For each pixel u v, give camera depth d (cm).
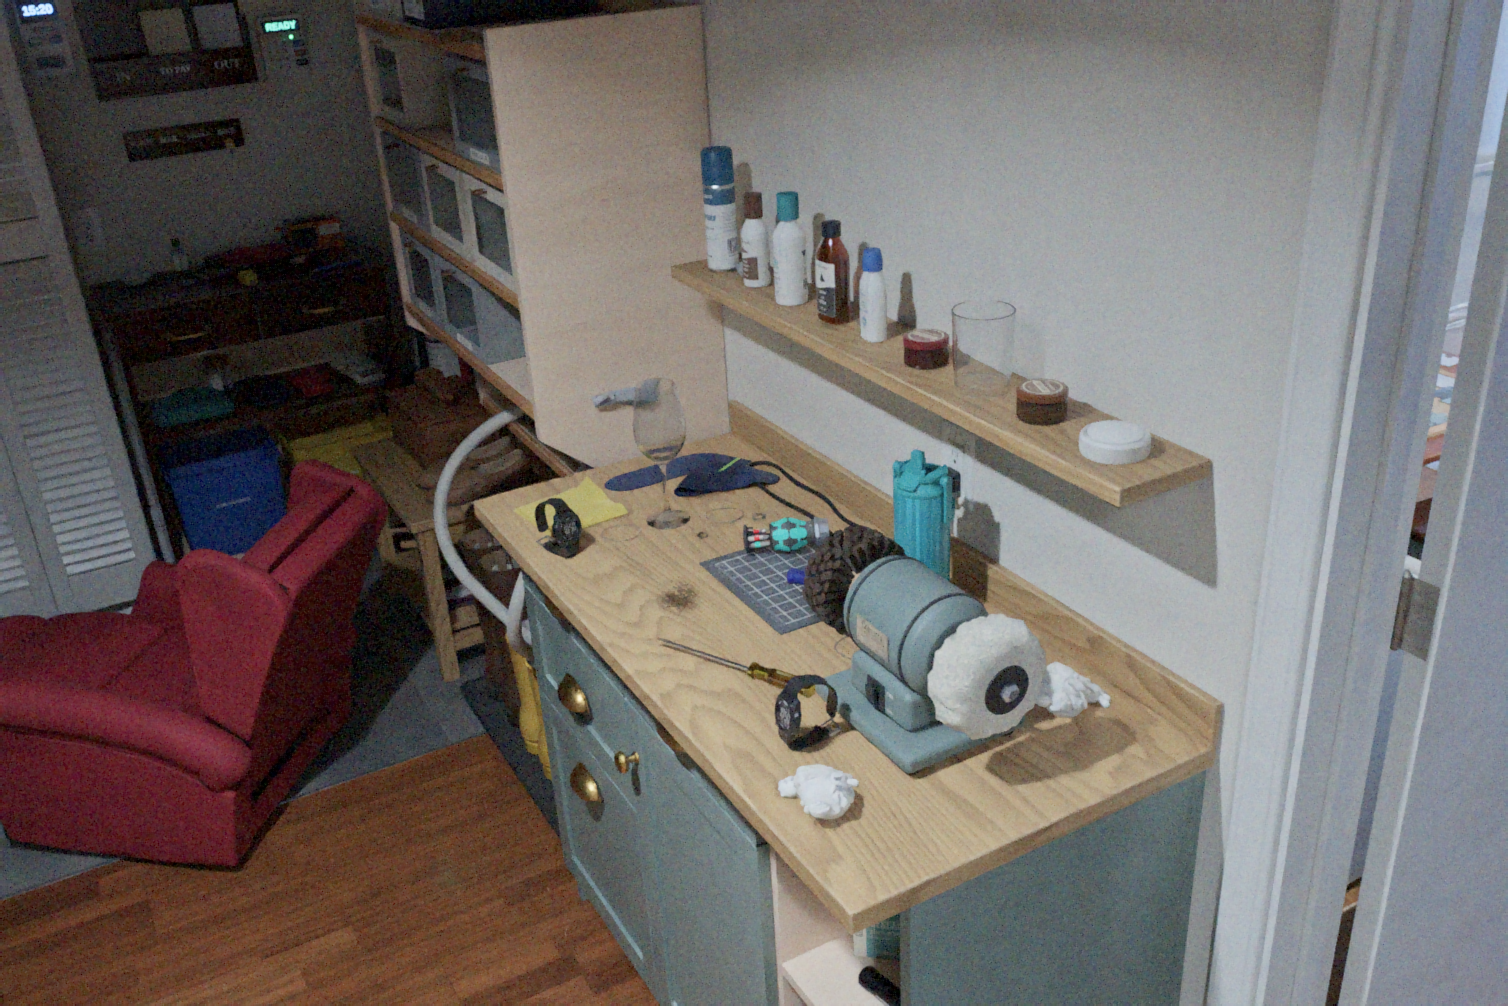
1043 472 170.1
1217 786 156.8
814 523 199.1
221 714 260.2
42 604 354.7
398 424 352.6
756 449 236.7
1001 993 153.2
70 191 356.0
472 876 271.9
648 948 223.5
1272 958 156.7
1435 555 138.3
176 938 260.3
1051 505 170.4
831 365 209.7
